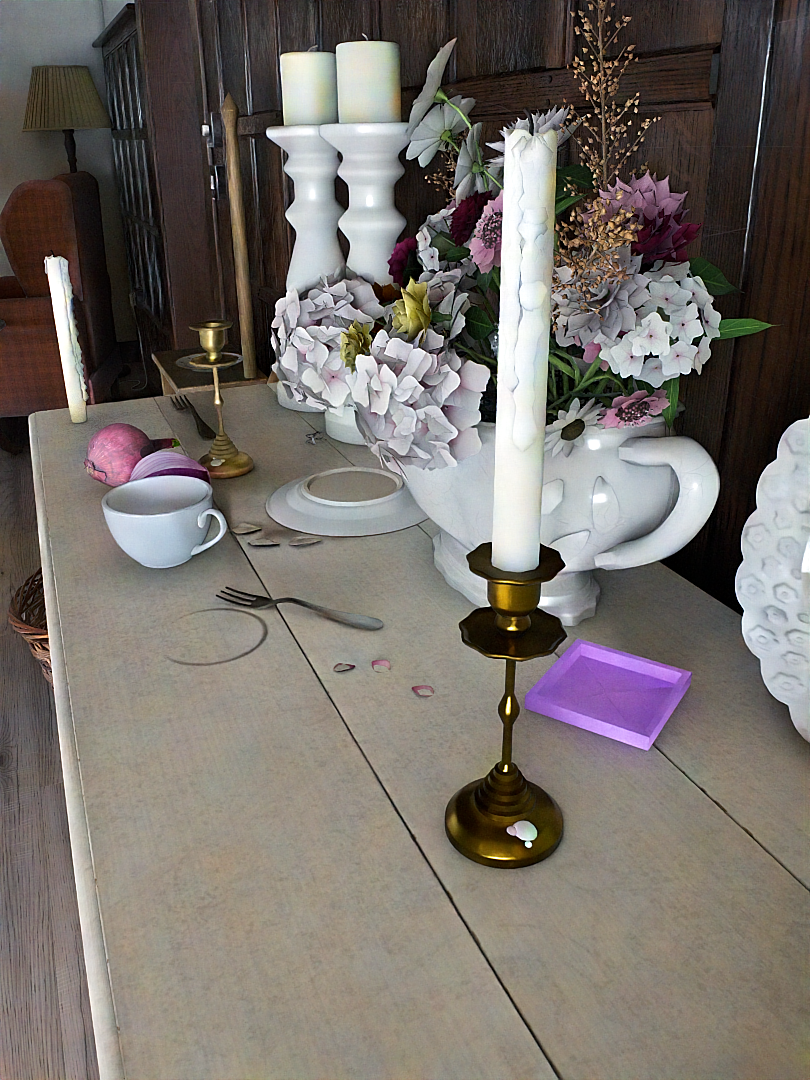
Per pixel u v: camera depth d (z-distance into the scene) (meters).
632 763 0.537
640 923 0.427
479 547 0.434
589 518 0.578
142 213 4.079
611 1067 0.359
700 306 0.491
